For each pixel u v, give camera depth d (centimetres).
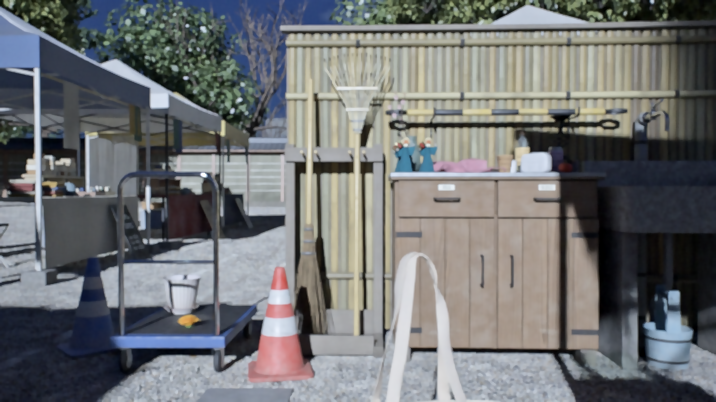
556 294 274.3
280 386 247.9
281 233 1098.8
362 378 257.5
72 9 2406.8
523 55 326.2
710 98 323.5
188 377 256.9
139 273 583.7
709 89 323.5
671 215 265.0
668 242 288.6
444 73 327.9
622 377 260.9
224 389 240.5
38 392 240.4
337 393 238.1
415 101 327.9
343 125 328.8
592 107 325.2
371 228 329.5
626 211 266.5
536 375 261.9
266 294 463.6
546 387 244.8
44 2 1920.3
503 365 274.9
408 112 313.6
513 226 274.4
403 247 275.8
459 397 112.0
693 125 324.1
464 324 275.7
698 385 250.1
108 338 302.3
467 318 275.6
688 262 325.2
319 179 329.8
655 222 265.3
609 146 325.2
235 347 306.5
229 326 276.8
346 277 327.7
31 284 501.6
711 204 264.3
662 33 323.8
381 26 323.8
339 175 330.3
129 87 689.8
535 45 325.5
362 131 328.8
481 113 312.7
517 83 326.0
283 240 939.8
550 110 311.7
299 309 300.3
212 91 3178.5
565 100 325.6
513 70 326.0
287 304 261.3
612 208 277.4
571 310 274.3
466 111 312.8
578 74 326.0
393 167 328.8
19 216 1786.3
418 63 327.8
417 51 327.9
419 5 1901.2
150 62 2904.7
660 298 288.3
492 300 275.1
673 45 323.4
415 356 291.1
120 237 258.7
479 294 275.3
